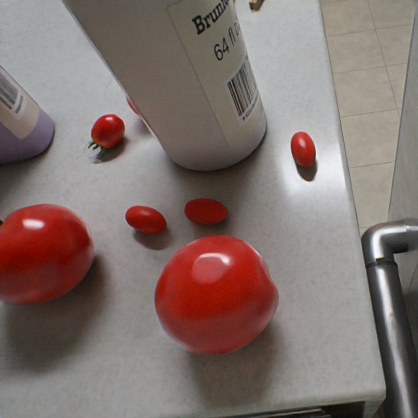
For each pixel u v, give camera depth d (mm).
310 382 295
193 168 393
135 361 315
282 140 413
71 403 304
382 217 1490
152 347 319
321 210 367
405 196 1009
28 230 289
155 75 290
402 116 926
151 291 343
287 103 438
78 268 315
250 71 354
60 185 412
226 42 303
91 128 448
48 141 435
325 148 402
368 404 334
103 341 326
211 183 394
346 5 2146
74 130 449
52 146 440
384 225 1079
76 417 299
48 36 544
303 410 370
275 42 492
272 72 465
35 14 574
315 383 294
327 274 335
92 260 337
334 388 291
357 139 1685
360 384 291
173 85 300
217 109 334
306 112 429
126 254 364
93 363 317
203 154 372
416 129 804
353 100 1798
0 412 306
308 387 293
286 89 449
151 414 295
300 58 473
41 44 537
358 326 312
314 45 482
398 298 980
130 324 330
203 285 252
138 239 370
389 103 1768
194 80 302
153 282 347
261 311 268
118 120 414
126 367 313
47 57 521
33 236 289
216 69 307
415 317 1093
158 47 272
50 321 339
